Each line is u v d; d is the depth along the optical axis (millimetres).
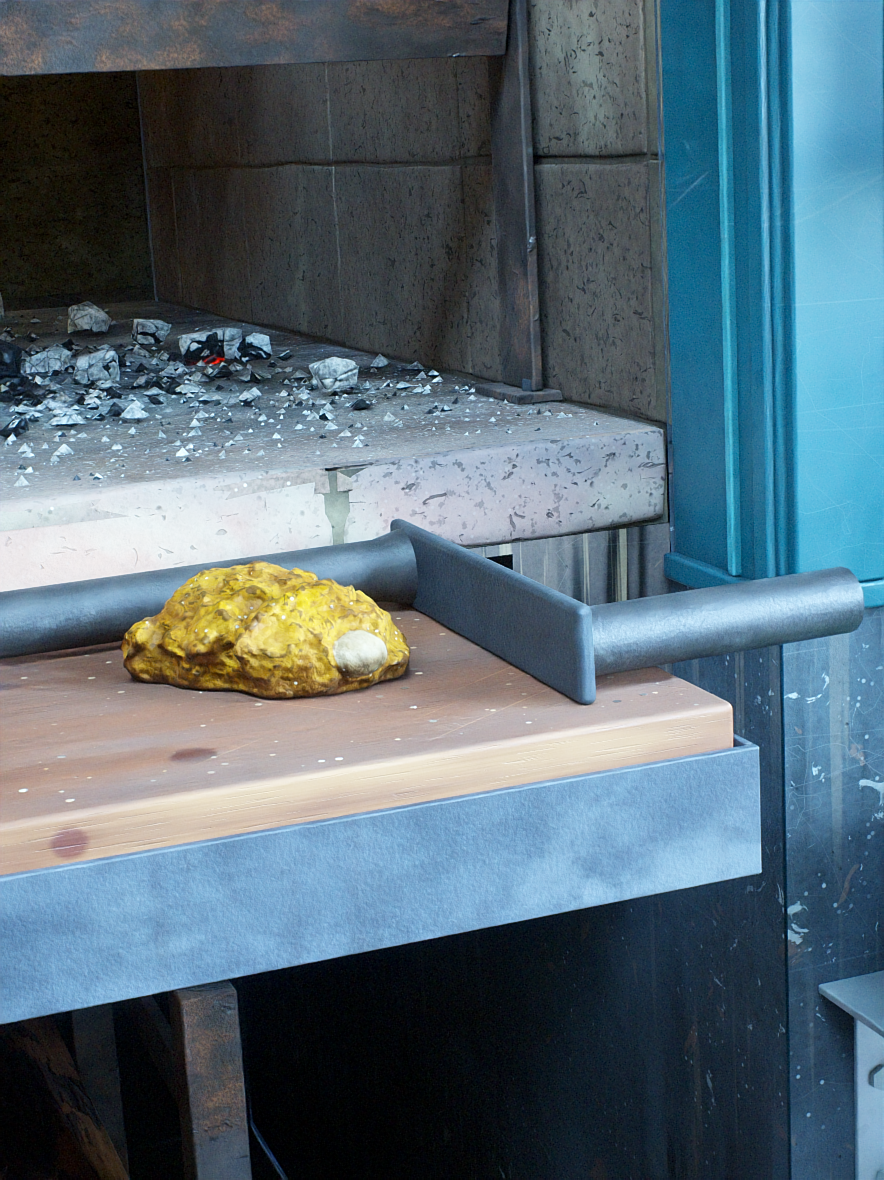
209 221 1671
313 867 641
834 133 808
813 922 884
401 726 685
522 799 663
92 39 931
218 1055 1020
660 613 710
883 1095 913
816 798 872
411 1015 1434
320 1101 1706
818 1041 898
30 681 771
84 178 1852
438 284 1185
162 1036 1131
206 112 1634
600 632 700
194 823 630
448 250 1163
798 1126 903
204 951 633
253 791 635
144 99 1836
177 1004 1014
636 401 957
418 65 1171
